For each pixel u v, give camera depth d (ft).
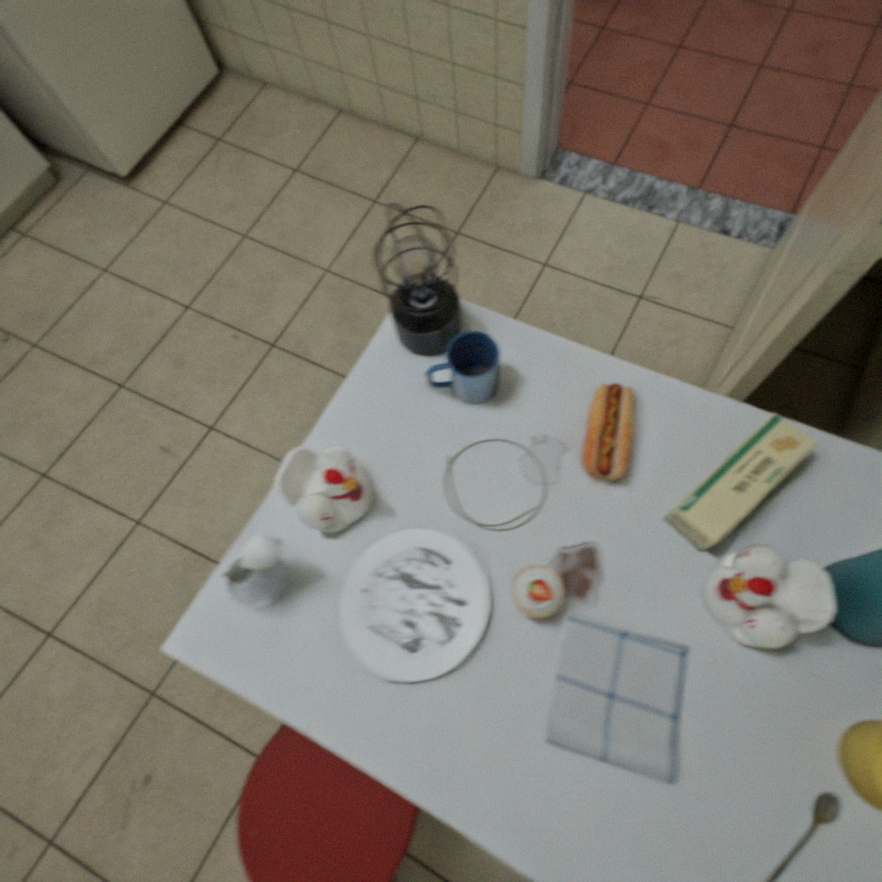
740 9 7.310
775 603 2.229
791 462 2.433
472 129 6.419
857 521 2.524
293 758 3.170
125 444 5.597
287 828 3.059
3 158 6.211
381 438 2.801
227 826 4.369
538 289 6.016
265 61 7.078
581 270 6.072
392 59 6.172
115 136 6.430
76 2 5.662
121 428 5.664
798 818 2.147
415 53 5.980
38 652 4.920
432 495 2.674
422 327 2.747
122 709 4.712
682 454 2.680
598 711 2.281
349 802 3.082
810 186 6.270
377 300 6.082
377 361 2.969
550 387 2.853
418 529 2.559
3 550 5.268
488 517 2.617
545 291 6.002
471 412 2.826
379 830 3.026
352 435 2.816
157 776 4.521
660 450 2.693
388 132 6.960
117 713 4.704
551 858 2.137
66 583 5.122
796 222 5.271
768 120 6.645
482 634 2.428
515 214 6.403
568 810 2.186
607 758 2.209
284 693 2.391
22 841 4.431
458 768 2.254
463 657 2.346
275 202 6.651
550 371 2.888
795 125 6.590
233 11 6.687
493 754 2.264
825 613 2.099
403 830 3.015
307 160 6.862
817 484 2.593
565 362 2.902
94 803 4.486
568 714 2.271
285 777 3.141
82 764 4.588
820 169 6.343
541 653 2.387
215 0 6.684
